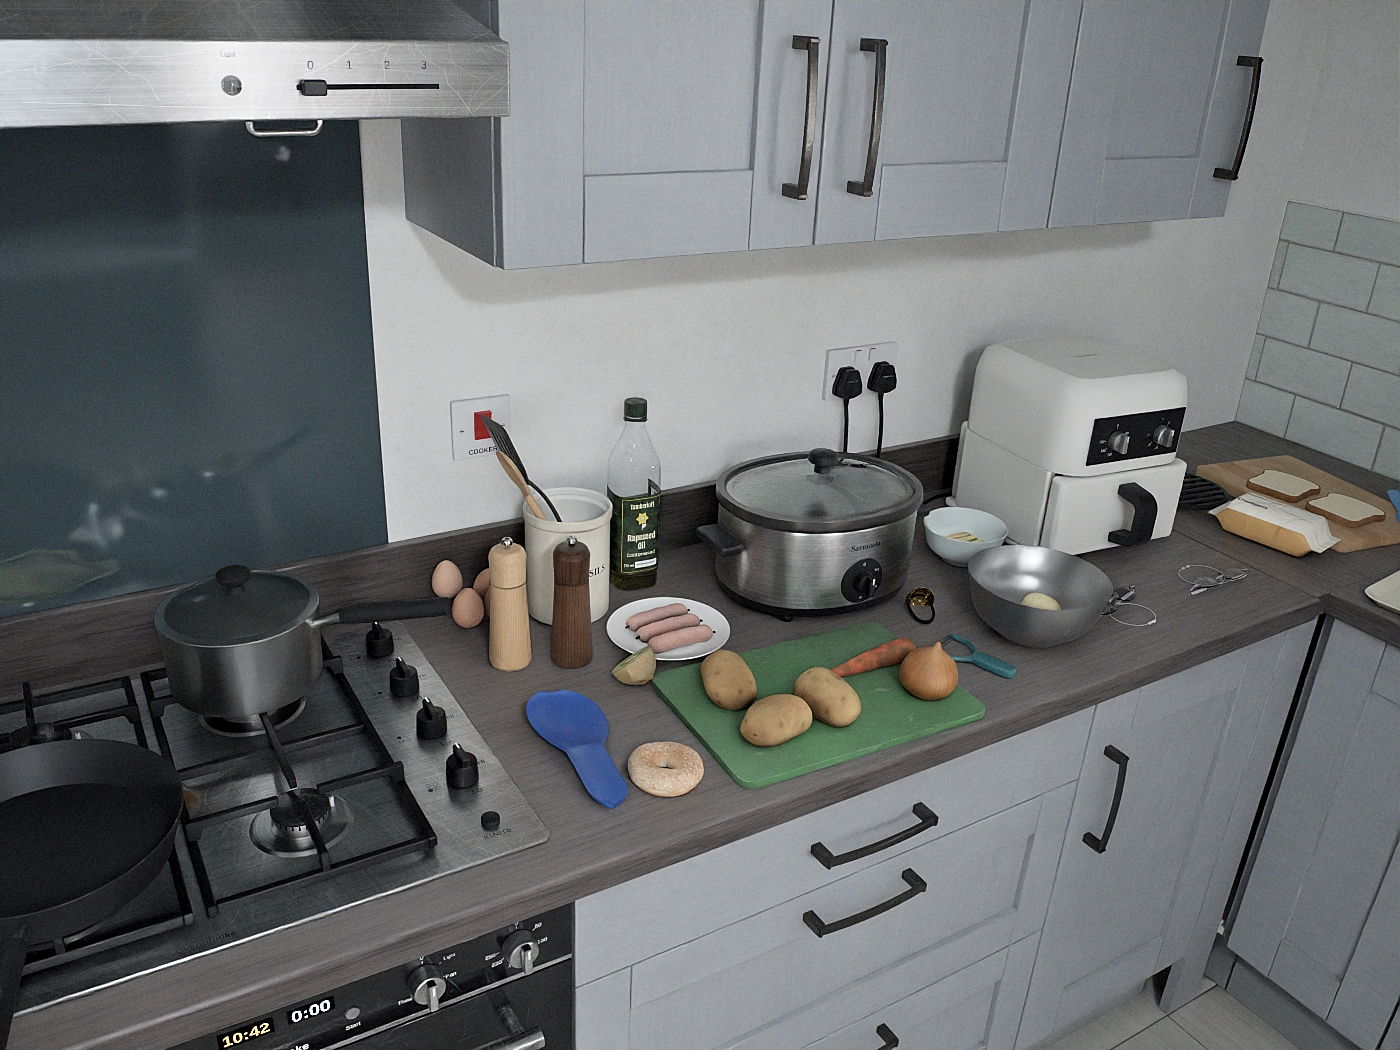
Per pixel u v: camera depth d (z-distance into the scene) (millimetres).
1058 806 1630
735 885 1319
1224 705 1800
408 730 1346
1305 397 2396
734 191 1286
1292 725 1937
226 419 1400
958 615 1675
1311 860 1936
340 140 1343
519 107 1122
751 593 1623
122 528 1385
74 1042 932
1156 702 1662
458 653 1519
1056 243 2042
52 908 939
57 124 792
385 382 1496
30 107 779
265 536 1484
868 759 1346
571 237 1205
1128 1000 2184
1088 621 1543
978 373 1885
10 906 995
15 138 1172
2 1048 785
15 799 1126
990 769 1501
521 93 1117
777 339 1802
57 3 792
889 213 1412
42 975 986
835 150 1334
